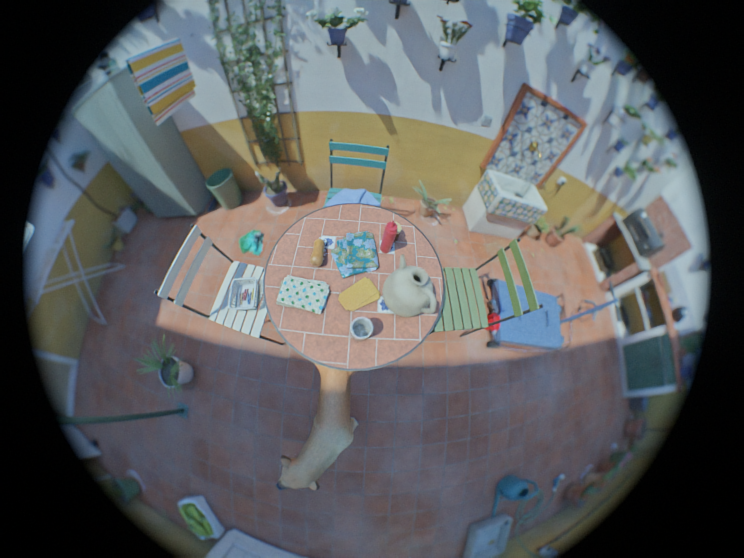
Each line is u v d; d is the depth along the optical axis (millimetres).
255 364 1280
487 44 686
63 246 702
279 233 1796
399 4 535
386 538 718
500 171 1602
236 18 531
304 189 2059
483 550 552
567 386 1280
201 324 1349
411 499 899
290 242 912
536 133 1151
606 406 1114
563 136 1072
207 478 789
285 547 598
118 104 507
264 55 826
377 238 957
